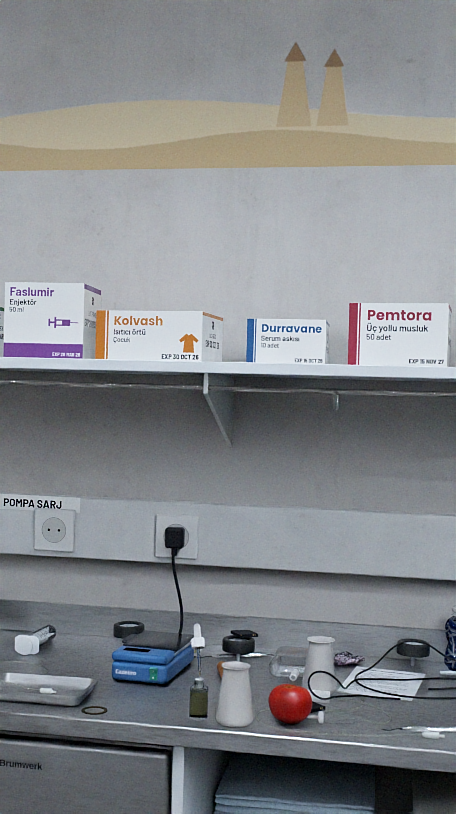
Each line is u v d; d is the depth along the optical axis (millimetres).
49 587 2122
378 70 1987
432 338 1772
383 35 1984
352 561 1960
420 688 1779
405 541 1941
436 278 1970
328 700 1678
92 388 2100
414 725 1576
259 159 2031
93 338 1971
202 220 2054
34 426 2125
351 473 2004
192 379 2061
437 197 1968
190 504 2019
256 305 2035
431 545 1932
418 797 1794
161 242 2070
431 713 1639
